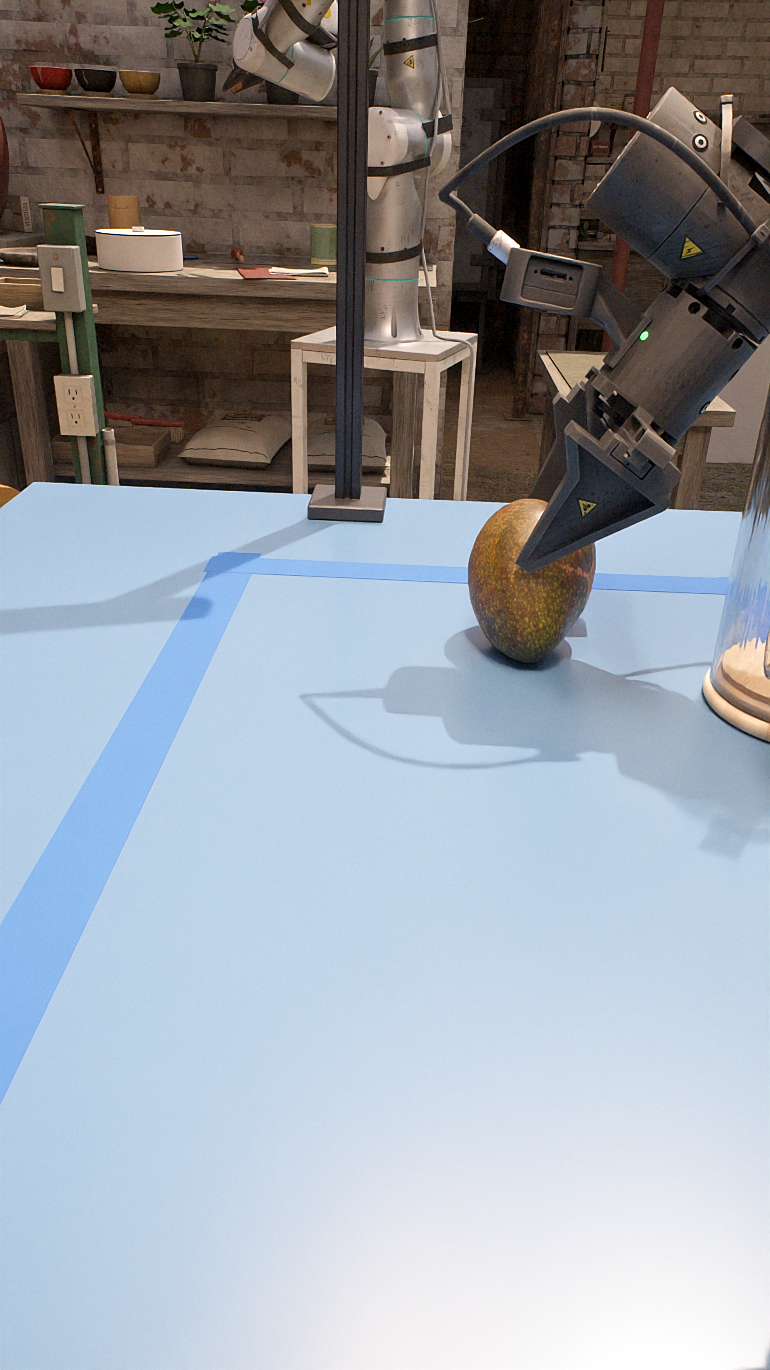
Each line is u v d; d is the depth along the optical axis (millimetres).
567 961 356
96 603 628
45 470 2746
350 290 732
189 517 784
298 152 2933
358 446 779
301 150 2933
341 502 791
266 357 3200
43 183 3004
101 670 546
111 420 3317
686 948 364
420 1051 318
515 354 5987
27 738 480
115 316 2559
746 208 475
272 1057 314
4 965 346
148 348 3205
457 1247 262
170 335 3184
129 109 2677
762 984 349
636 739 497
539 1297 251
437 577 685
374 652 577
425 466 2122
